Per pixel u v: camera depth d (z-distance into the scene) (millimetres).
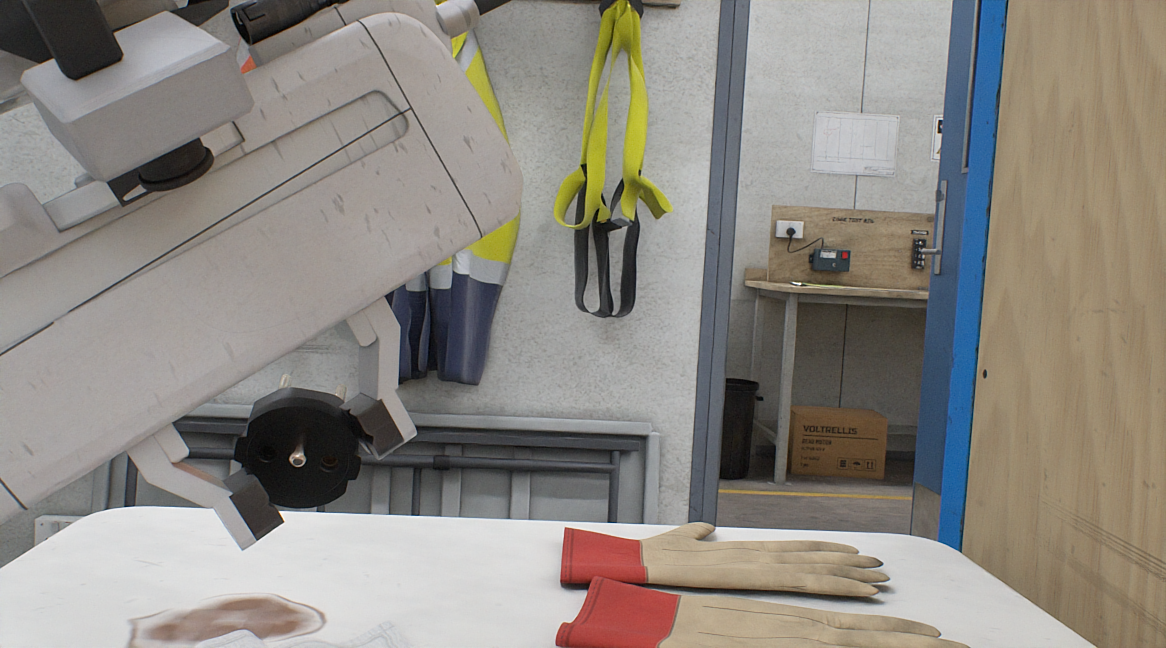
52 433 262
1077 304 751
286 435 312
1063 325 769
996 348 874
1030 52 840
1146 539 658
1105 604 699
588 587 696
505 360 2238
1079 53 766
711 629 619
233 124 278
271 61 284
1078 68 766
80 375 264
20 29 223
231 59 209
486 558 748
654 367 2260
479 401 2241
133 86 200
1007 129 873
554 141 2206
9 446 258
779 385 5043
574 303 2237
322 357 2211
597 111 2141
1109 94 724
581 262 2162
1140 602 661
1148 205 673
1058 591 758
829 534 866
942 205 3283
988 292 893
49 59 236
